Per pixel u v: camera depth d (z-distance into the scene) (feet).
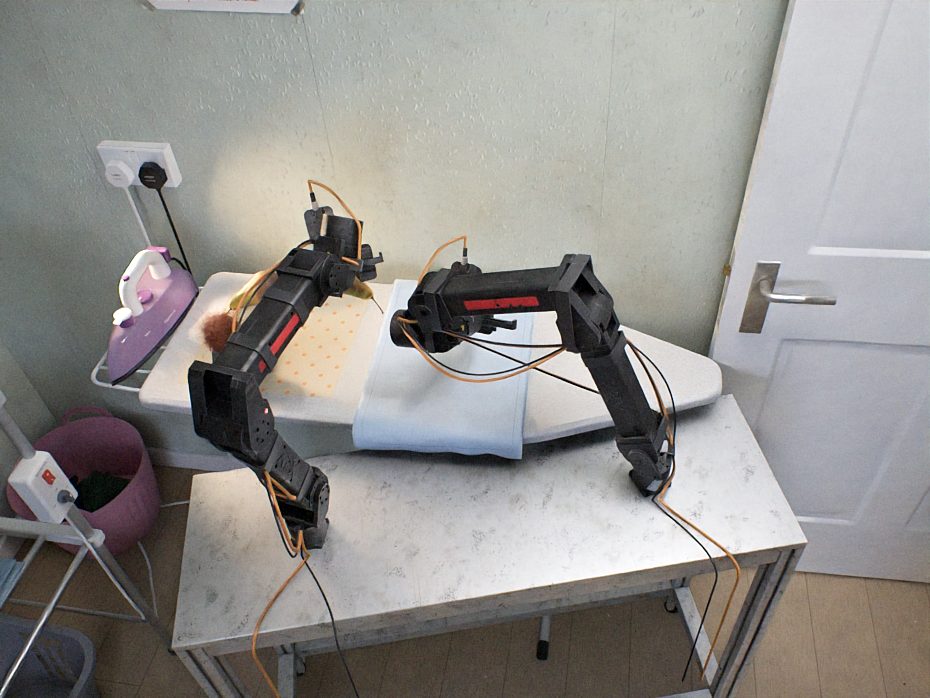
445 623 6.248
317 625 3.987
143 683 6.497
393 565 4.179
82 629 6.858
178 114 5.049
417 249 5.517
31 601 6.474
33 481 4.641
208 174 5.354
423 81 4.601
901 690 6.154
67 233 5.982
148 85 4.933
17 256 6.259
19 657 4.797
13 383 7.266
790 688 6.207
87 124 5.225
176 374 4.925
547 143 4.754
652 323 5.641
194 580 4.177
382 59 4.546
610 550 4.177
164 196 5.559
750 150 4.566
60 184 5.642
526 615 6.316
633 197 4.922
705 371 4.718
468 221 5.269
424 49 4.460
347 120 4.872
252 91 4.839
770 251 4.523
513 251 5.386
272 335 3.374
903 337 4.845
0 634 6.157
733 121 4.458
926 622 6.523
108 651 6.706
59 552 7.413
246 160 5.217
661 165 4.731
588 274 3.726
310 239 3.852
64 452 7.575
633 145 4.668
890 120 3.884
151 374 4.939
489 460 4.629
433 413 4.576
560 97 4.529
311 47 4.567
